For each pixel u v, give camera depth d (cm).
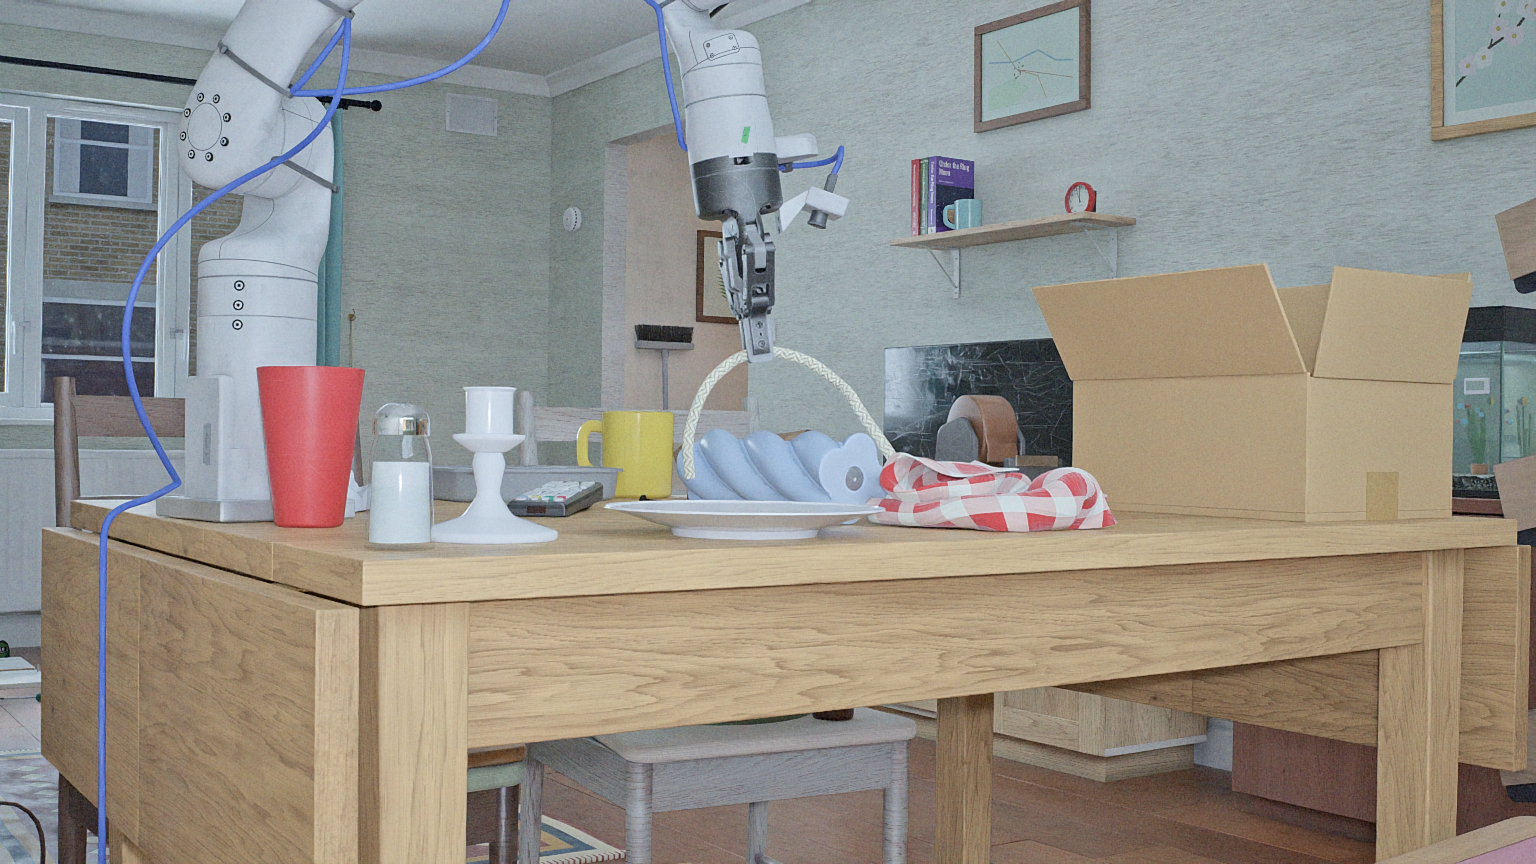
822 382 539.6
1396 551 139.7
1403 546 140.2
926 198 468.6
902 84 506.3
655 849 313.7
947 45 488.5
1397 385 147.9
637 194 676.9
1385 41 361.7
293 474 113.0
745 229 131.5
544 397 708.0
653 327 676.0
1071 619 123.7
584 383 680.0
